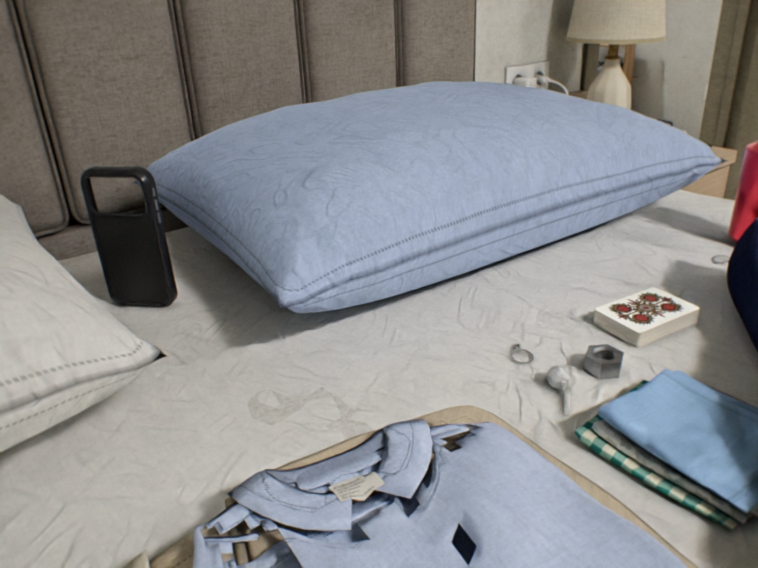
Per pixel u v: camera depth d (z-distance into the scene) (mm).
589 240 806
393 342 599
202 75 957
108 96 879
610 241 801
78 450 472
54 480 443
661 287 679
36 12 799
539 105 771
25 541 395
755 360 546
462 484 353
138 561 351
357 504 371
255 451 464
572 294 672
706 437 433
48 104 853
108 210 940
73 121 864
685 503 395
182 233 892
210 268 774
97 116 878
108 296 713
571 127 733
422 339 602
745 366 538
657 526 385
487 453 379
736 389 508
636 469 421
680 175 803
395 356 576
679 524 387
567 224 724
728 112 2407
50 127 862
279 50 1017
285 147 669
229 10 943
